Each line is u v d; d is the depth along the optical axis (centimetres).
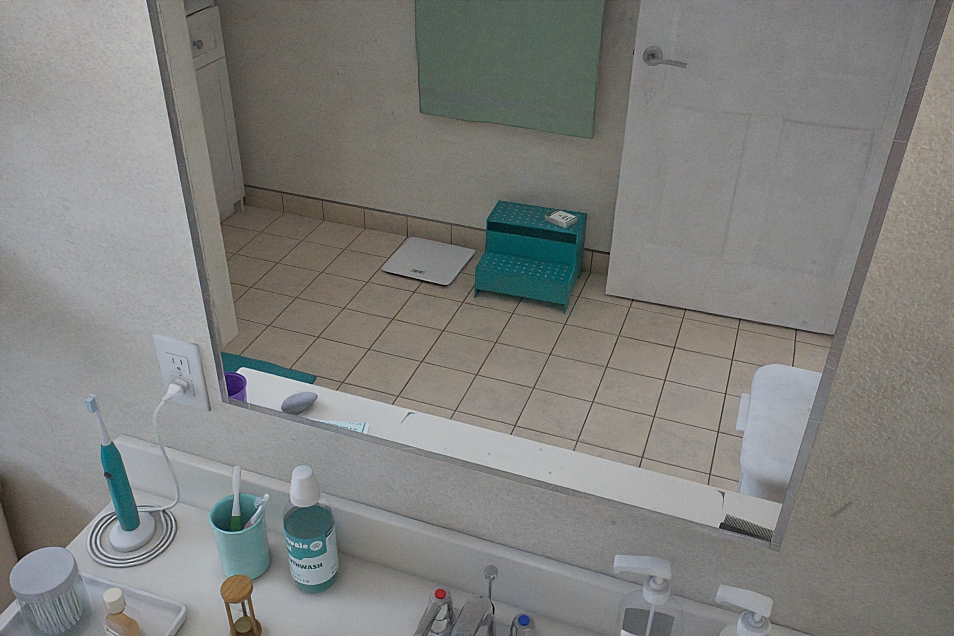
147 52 93.1
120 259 111.7
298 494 110.3
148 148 100.2
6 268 120.7
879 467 88.8
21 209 113.2
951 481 86.7
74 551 124.4
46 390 132.9
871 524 92.9
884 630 100.1
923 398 83.0
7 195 112.7
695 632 108.0
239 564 118.1
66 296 119.4
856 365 83.6
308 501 110.7
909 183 73.1
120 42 93.6
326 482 121.1
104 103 98.9
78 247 113.2
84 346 123.9
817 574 99.1
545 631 114.6
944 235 74.3
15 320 126.3
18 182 110.7
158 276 110.9
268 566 122.2
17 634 112.6
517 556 112.9
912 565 93.8
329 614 116.3
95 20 93.2
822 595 100.5
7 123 105.9
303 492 110.1
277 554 124.6
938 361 80.5
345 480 119.5
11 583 107.0
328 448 117.1
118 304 116.5
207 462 126.4
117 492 120.4
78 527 151.5
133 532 124.9
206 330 113.1
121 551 124.3
